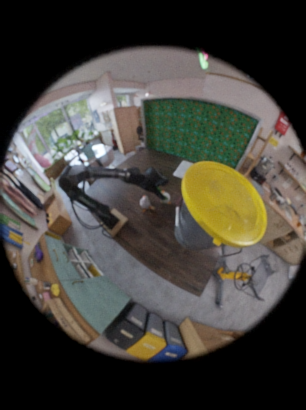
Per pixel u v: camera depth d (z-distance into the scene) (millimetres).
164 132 907
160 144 1074
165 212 617
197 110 531
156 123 857
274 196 559
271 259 788
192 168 280
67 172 207
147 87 3003
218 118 482
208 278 362
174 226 558
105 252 1238
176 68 1141
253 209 189
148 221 584
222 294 705
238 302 584
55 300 173
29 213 630
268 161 534
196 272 392
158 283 989
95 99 2127
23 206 524
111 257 1198
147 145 1199
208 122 565
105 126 3356
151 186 420
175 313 702
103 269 1079
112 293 688
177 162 970
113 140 3188
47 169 2186
